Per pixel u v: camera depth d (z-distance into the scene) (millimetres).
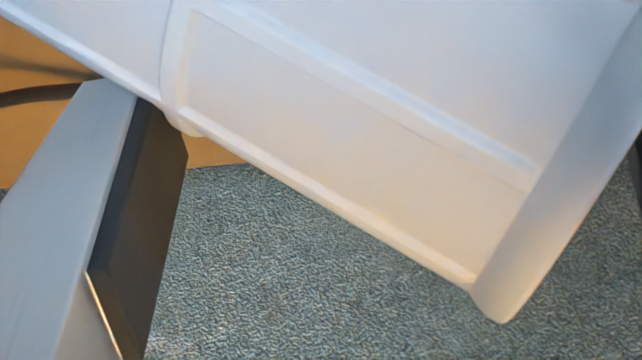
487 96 105
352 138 115
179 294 611
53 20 130
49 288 113
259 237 630
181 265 621
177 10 116
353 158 117
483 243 115
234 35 115
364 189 120
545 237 108
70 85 558
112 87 140
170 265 622
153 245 129
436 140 109
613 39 99
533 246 109
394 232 123
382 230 123
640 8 98
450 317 597
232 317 602
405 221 120
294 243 627
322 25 110
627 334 588
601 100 101
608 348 584
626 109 99
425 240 121
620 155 101
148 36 122
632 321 592
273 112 119
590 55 100
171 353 591
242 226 634
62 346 108
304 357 587
